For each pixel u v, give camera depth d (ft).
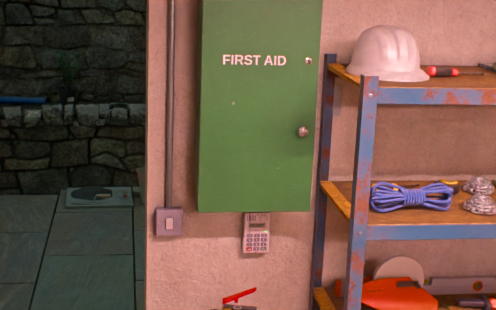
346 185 8.593
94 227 19.703
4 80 23.956
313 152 8.149
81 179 22.847
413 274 8.464
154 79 8.227
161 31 8.116
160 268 8.752
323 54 8.417
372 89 7.040
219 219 8.709
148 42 8.195
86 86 24.360
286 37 7.813
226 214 8.706
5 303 15.434
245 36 7.752
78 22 23.854
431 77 7.716
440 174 8.953
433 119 8.777
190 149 8.466
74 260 17.642
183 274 8.808
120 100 24.607
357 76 7.604
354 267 7.446
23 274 16.803
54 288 16.183
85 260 17.653
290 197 8.234
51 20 23.735
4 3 23.518
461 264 9.274
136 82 24.537
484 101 7.230
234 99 7.892
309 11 7.782
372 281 8.333
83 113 22.443
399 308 8.482
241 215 8.734
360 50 7.676
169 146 8.344
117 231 19.526
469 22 8.560
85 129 22.521
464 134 8.874
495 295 9.015
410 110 8.712
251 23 7.729
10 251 18.015
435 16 8.489
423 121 8.766
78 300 15.695
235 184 8.113
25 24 23.727
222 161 8.033
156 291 8.812
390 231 7.418
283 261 8.942
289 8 7.746
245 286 8.951
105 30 24.063
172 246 8.708
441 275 9.272
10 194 22.391
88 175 22.874
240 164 8.068
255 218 8.636
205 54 7.740
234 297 8.573
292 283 9.025
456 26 8.550
